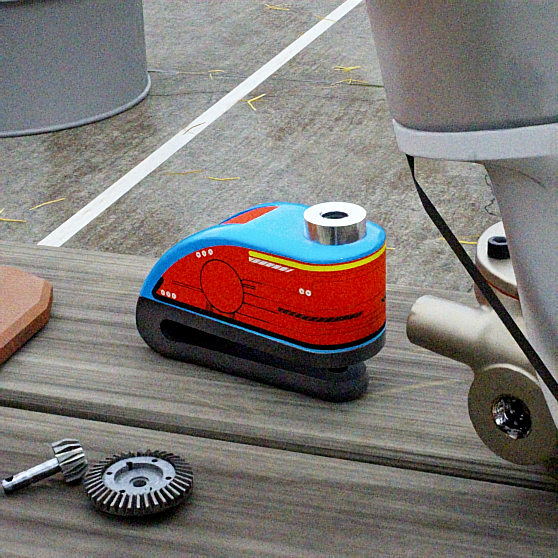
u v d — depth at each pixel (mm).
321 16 3643
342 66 3193
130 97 2953
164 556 419
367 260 474
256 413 496
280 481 455
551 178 172
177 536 428
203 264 503
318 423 488
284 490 450
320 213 482
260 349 499
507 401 414
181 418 497
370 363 528
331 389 497
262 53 3324
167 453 456
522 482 457
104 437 485
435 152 183
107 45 2850
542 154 169
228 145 2705
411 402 499
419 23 177
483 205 2364
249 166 2589
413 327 421
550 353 193
